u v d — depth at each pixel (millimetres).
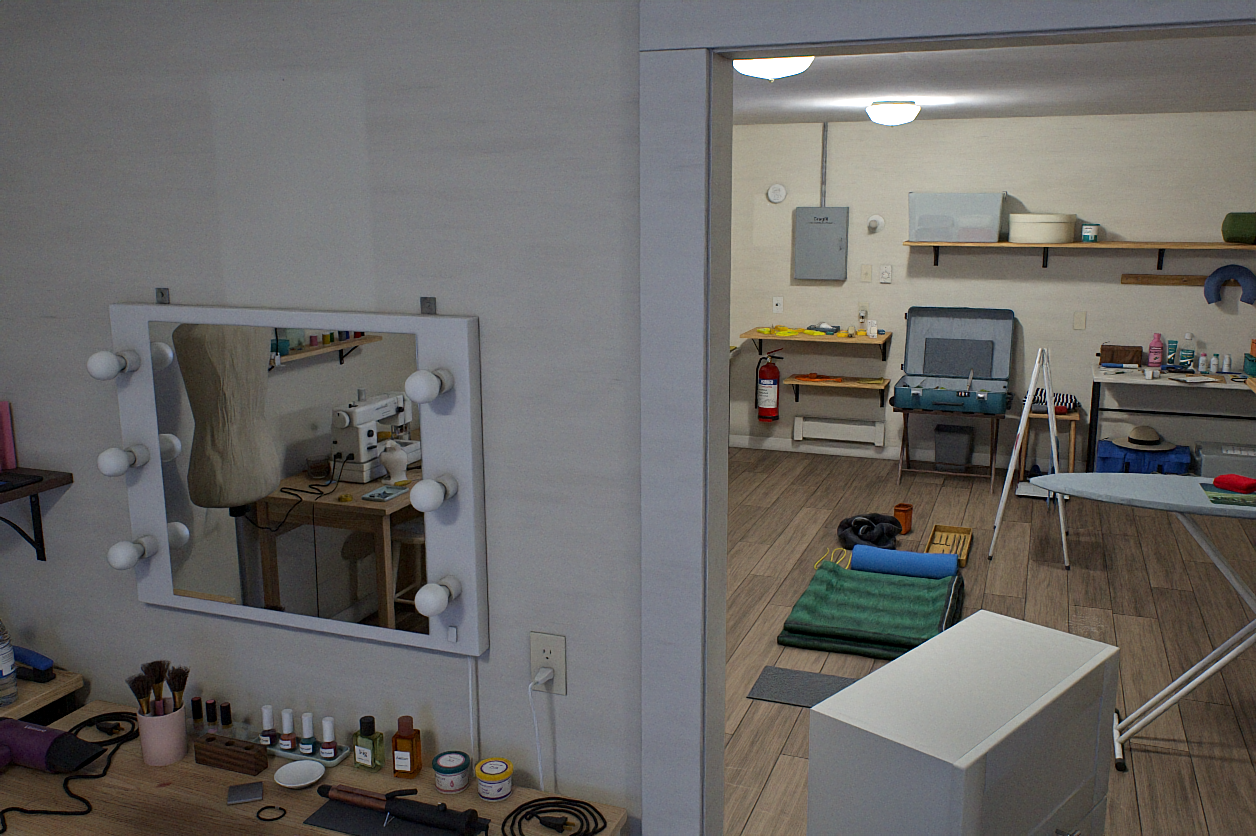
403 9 1852
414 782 2010
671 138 1710
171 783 2012
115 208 2155
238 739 2080
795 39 1615
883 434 7466
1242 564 5404
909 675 2437
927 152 7082
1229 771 3490
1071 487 3485
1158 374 6376
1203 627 4633
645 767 1945
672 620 1870
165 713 2134
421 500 1856
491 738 2074
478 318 1913
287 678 2228
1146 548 5651
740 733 3747
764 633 4591
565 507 1923
